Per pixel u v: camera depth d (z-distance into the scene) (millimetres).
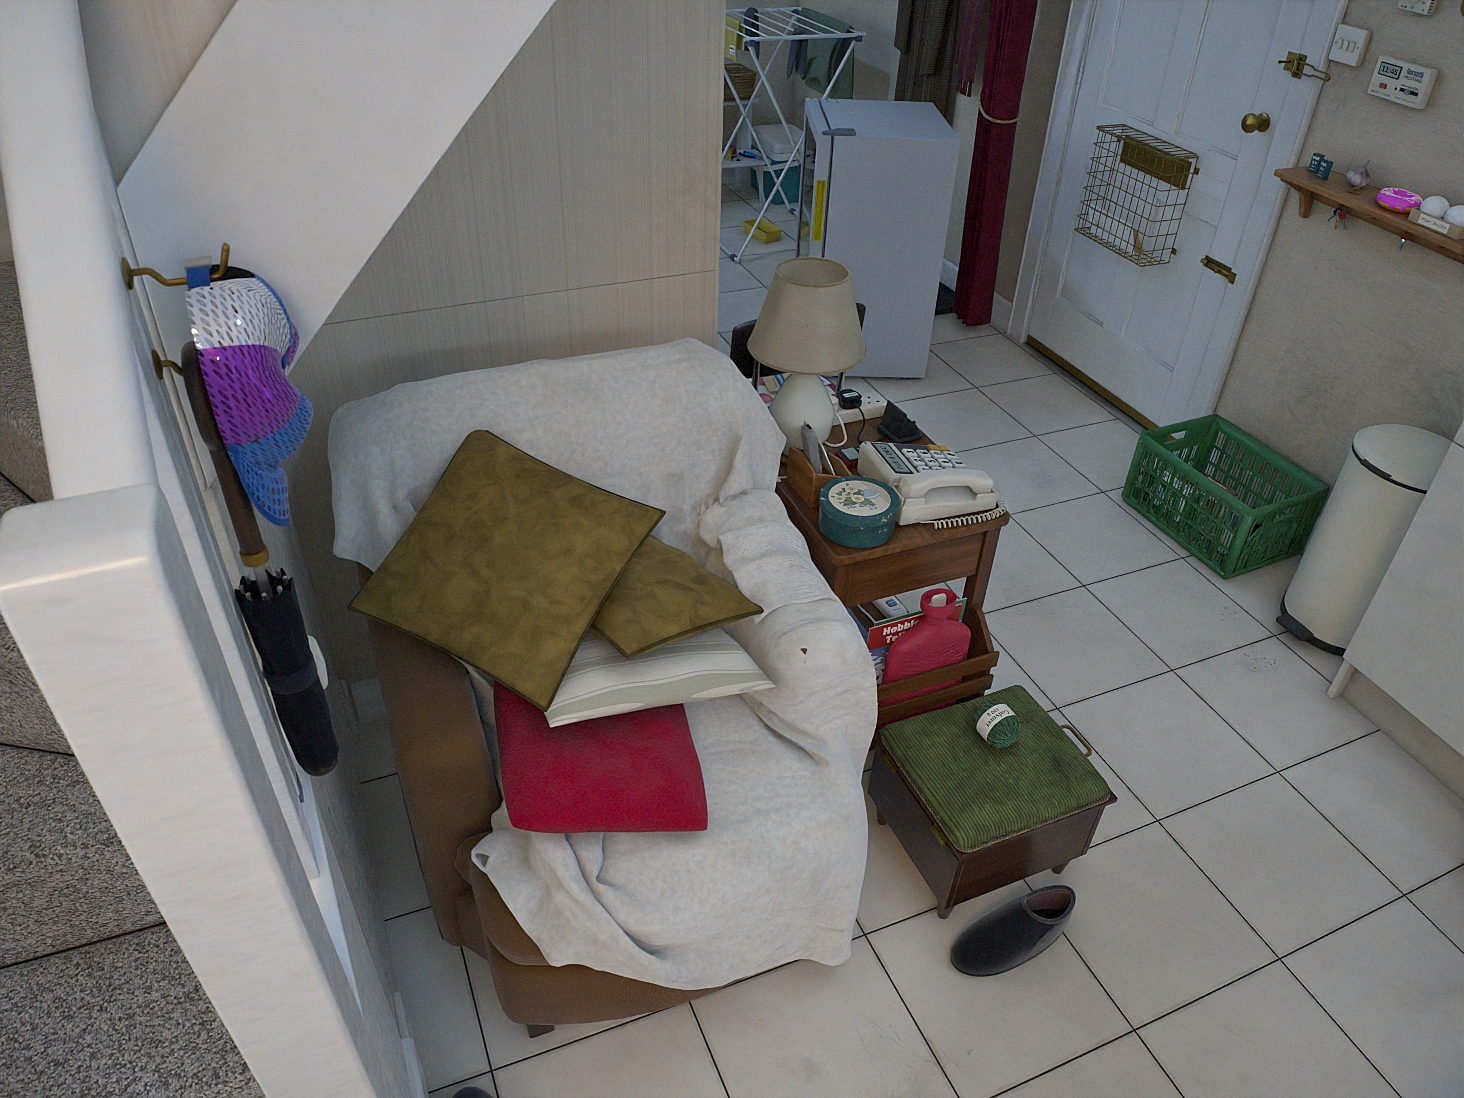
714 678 1621
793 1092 1673
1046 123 3590
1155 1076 1704
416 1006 1770
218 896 654
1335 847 2096
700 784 1555
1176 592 2768
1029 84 3625
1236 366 3051
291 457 1888
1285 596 2712
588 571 1539
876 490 1919
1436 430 2499
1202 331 3147
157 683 546
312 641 1289
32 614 495
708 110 1820
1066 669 2512
